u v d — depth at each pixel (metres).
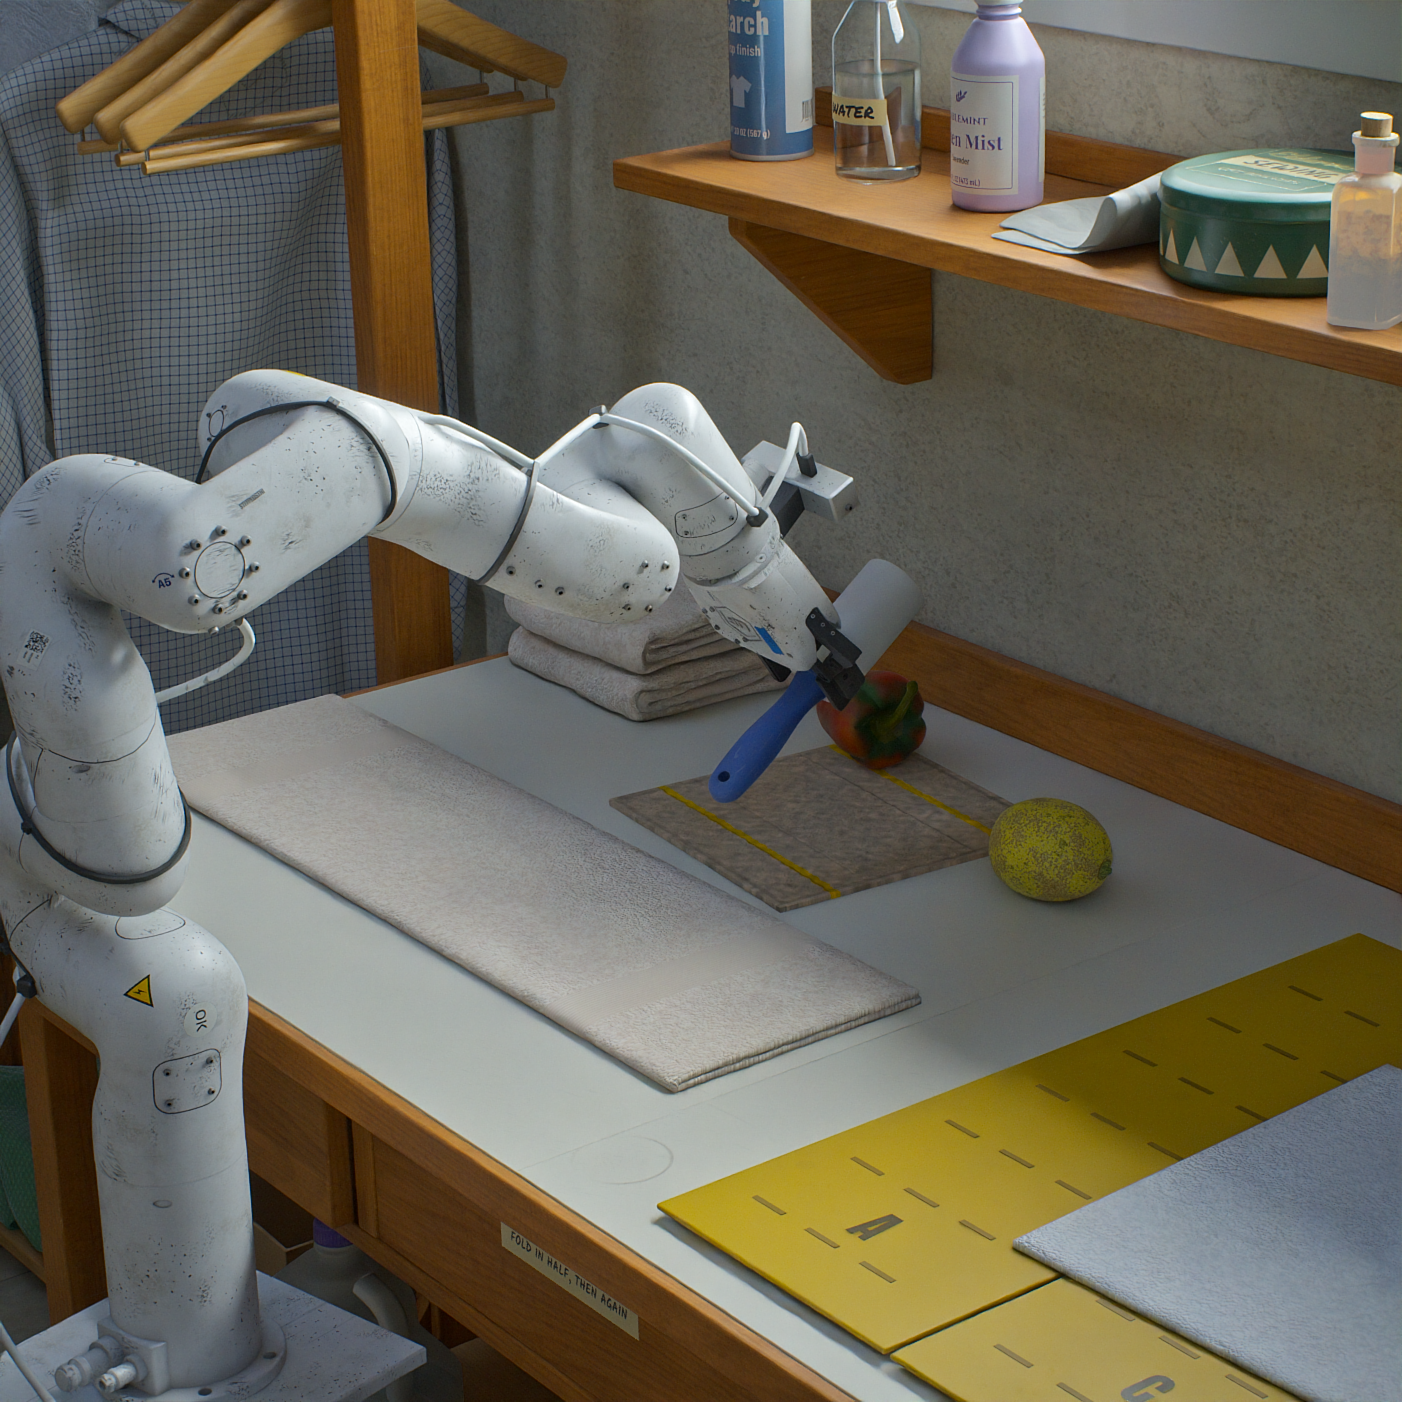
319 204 3.159
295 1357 2.207
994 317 2.646
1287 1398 1.775
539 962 2.306
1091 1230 1.935
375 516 2.010
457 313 3.290
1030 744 2.698
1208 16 2.369
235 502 1.941
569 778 2.657
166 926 2.088
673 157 2.634
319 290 3.188
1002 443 2.673
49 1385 2.185
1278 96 2.349
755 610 2.324
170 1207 2.113
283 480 1.958
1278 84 2.347
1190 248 2.172
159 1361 2.145
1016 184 2.400
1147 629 2.585
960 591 2.758
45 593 1.998
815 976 2.274
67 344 3.021
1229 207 2.139
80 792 2.006
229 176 3.086
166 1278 2.130
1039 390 2.622
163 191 3.049
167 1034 2.063
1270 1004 2.219
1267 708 2.498
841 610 2.452
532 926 2.364
